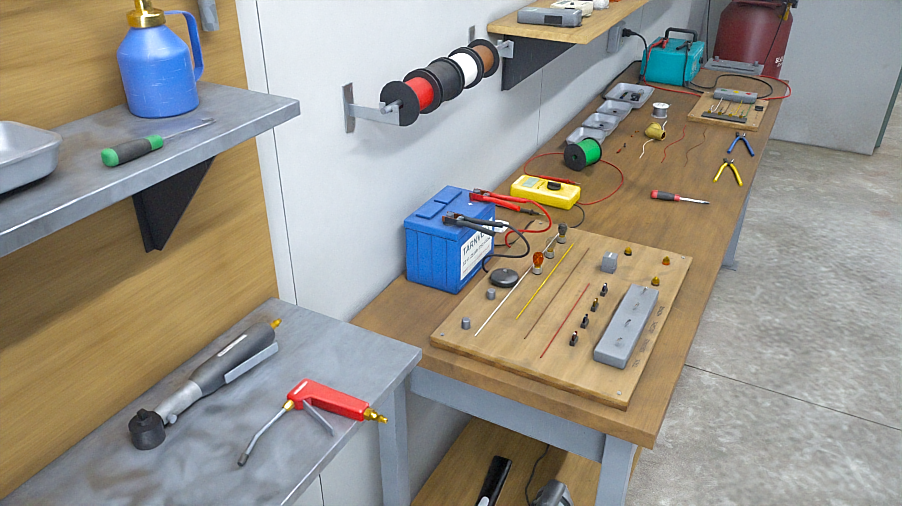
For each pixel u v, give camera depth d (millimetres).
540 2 1949
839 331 2912
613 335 1343
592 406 1246
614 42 2717
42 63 742
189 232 989
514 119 2047
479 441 2110
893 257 3428
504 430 2149
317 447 896
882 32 4187
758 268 3337
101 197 639
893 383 2635
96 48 793
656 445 2363
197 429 923
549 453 2069
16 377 805
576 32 1649
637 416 1225
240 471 862
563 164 2169
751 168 2146
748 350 2803
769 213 3827
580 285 1540
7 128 672
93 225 847
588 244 1695
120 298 910
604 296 1503
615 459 1310
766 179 4209
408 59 1437
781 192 4055
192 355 1056
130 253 906
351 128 1310
